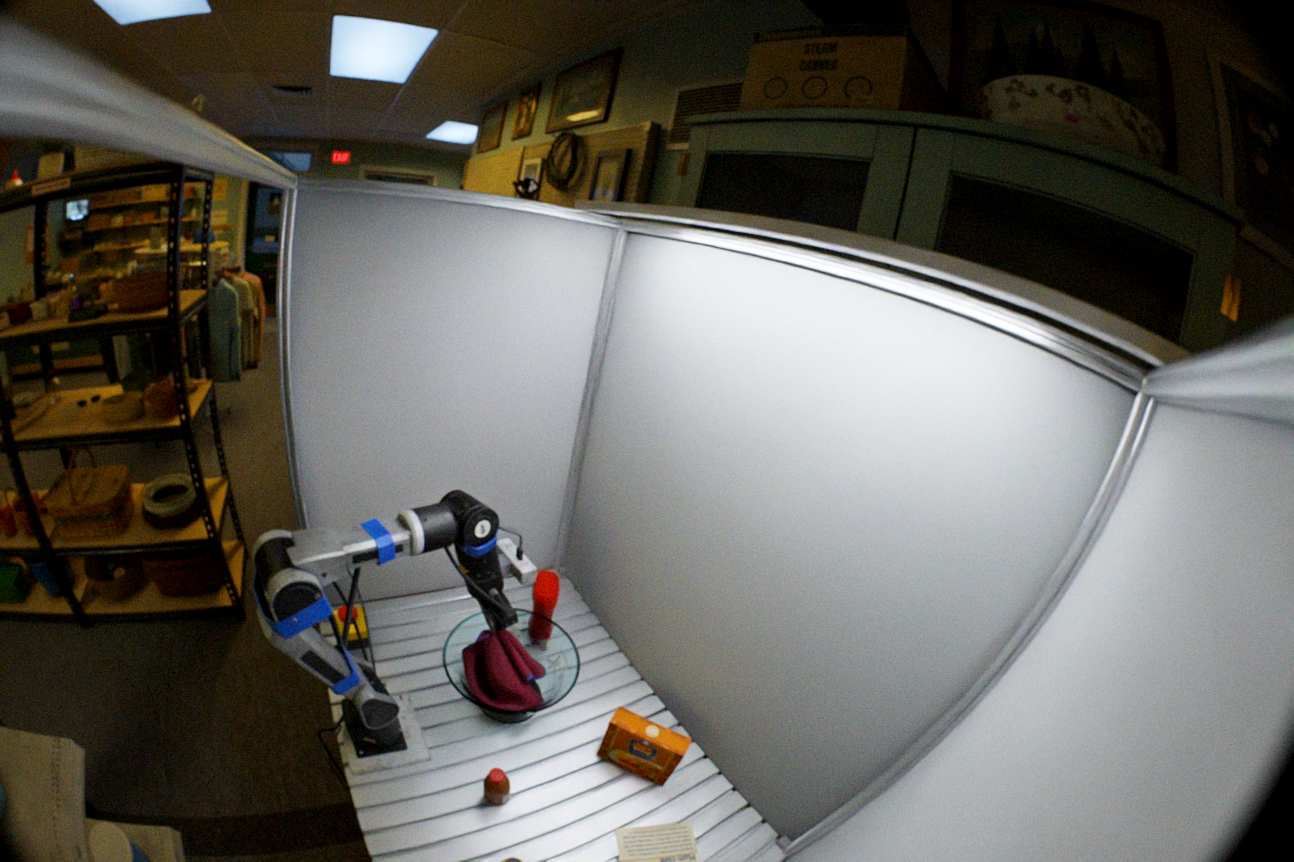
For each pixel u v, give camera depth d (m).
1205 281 0.188
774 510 0.580
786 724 0.549
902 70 0.514
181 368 1.027
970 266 0.271
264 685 1.216
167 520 1.175
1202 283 0.193
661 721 0.752
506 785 0.525
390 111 3.405
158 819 0.506
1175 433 0.133
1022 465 0.320
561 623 0.949
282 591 0.351
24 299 1.770
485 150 2.963
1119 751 0.051
